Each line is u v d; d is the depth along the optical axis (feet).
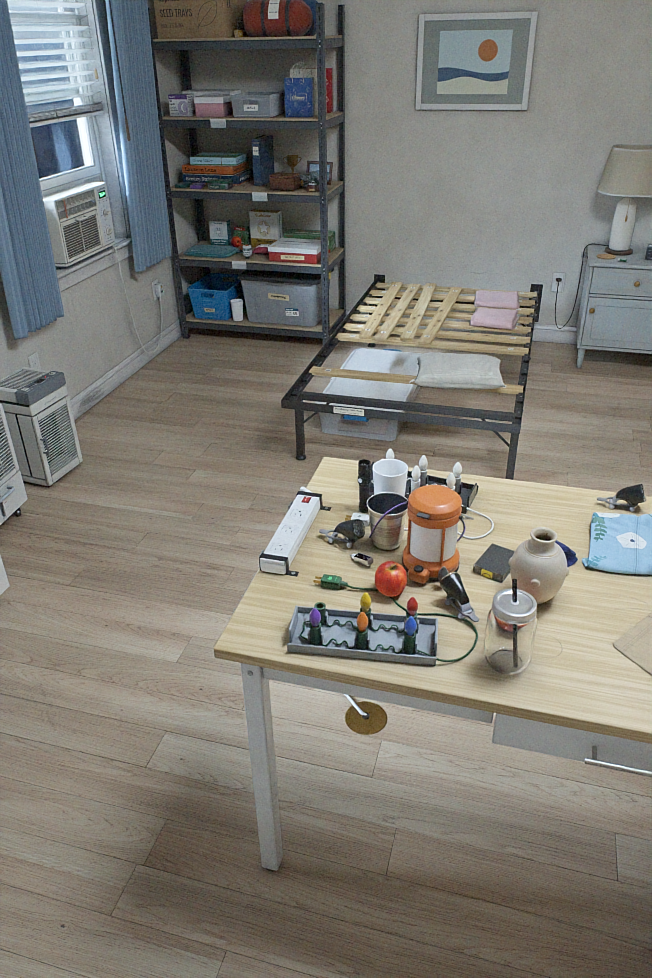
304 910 5.581
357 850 5.980
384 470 5.682
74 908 5.621
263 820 5.497
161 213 13.996
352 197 15.172
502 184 14.290
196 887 5.744
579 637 4.554
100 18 11.995
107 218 12.730
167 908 5.610
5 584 8.433
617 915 5.509
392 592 4.811
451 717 7.119
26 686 7.549
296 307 15.184
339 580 4.967
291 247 14.530
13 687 7.541
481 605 4.821
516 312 13.171
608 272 13.232
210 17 12.941
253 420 12.636
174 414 12.887
